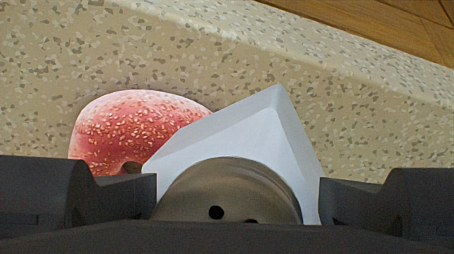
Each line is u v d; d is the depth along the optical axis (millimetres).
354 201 163
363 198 155
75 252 86
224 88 323
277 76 321
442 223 125
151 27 299
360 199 158
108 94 314
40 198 127
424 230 122
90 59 307
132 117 306
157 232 86
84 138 314
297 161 201
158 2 300
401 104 337
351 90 329
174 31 301
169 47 306
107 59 308
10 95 316
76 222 139
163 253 86
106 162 319
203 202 172
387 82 331
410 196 126
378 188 161
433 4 557
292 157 199
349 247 85
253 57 313
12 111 322
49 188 127
